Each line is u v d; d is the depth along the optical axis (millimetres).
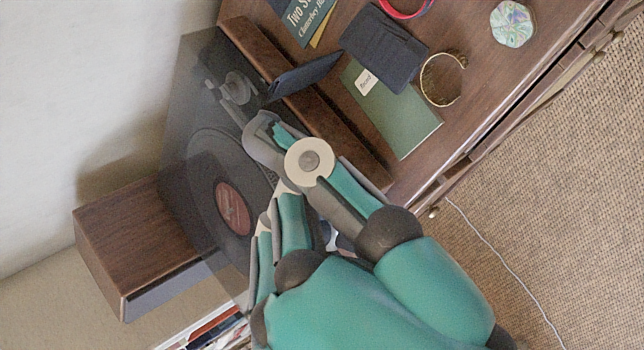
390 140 629
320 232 104
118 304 900
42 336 997
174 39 821
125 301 877
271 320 92
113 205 934
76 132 832
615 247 1248
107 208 925
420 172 624
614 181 1186
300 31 672
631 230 1194
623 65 1057
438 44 529
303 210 110
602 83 1116
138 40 760
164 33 791
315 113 655
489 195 1518
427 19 526
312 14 642
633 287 1241
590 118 1177
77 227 909
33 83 665
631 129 1101
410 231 94
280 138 107
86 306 1078
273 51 698
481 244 1618
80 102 778
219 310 1235
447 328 81
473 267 1683
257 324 97
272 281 106
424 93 541
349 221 97
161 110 970
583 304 1392
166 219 964
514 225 1488
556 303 1470
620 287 1274
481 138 878
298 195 115
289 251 96
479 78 508
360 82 628
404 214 96
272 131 108
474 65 506
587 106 1171
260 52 687
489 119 521
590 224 1286
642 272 1205
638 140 1097
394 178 663
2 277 1020
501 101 500
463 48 508
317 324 84
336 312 84
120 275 867
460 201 1616
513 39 448
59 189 929
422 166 618
